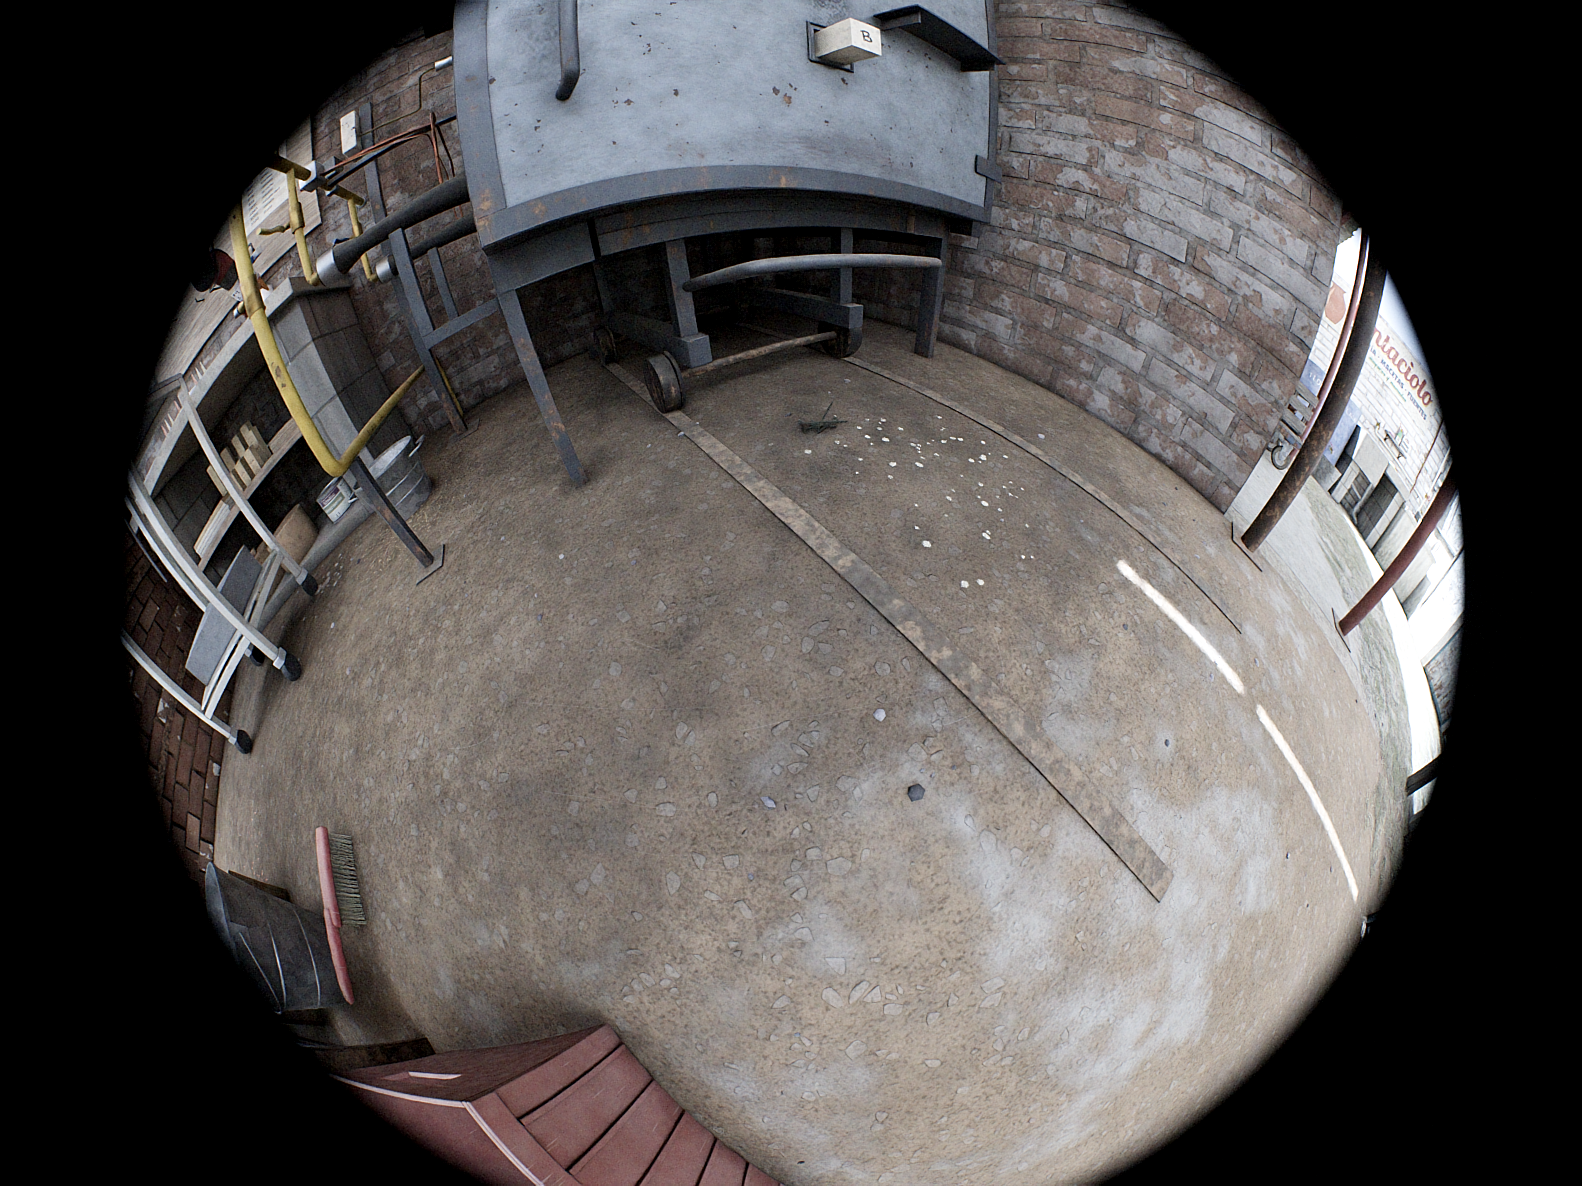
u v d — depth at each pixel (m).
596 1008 0.184
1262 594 0.425
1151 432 0.706
